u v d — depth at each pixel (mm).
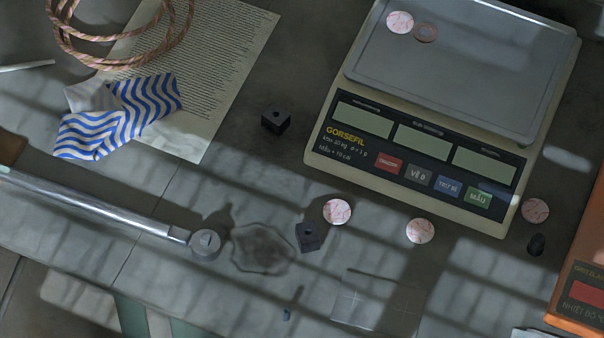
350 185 1984
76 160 1990
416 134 1939
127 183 1973
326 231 1945
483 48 1991
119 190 1967
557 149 2026
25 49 2086
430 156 1932
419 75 1963
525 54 1988
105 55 2085
